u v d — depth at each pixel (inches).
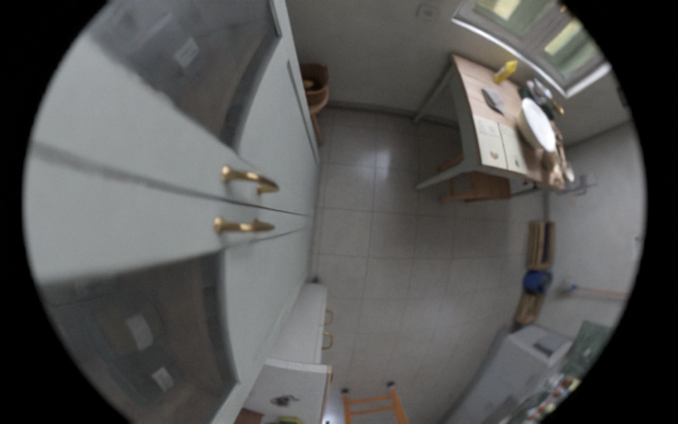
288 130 18.04
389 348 45.97
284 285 22.20
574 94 13.19
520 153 21.79
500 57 19.89
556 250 40.01
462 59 24.35
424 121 53.76
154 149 3.60
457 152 52.72
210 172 6.66
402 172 51.85
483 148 21.77
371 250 49.54
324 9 19.68
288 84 15.08
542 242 41.80
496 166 21.50
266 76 9.73
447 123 52.74
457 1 11.76
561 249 37.23
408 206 50.83
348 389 43.60
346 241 49.81
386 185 51.43
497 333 45.14
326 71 28.97
